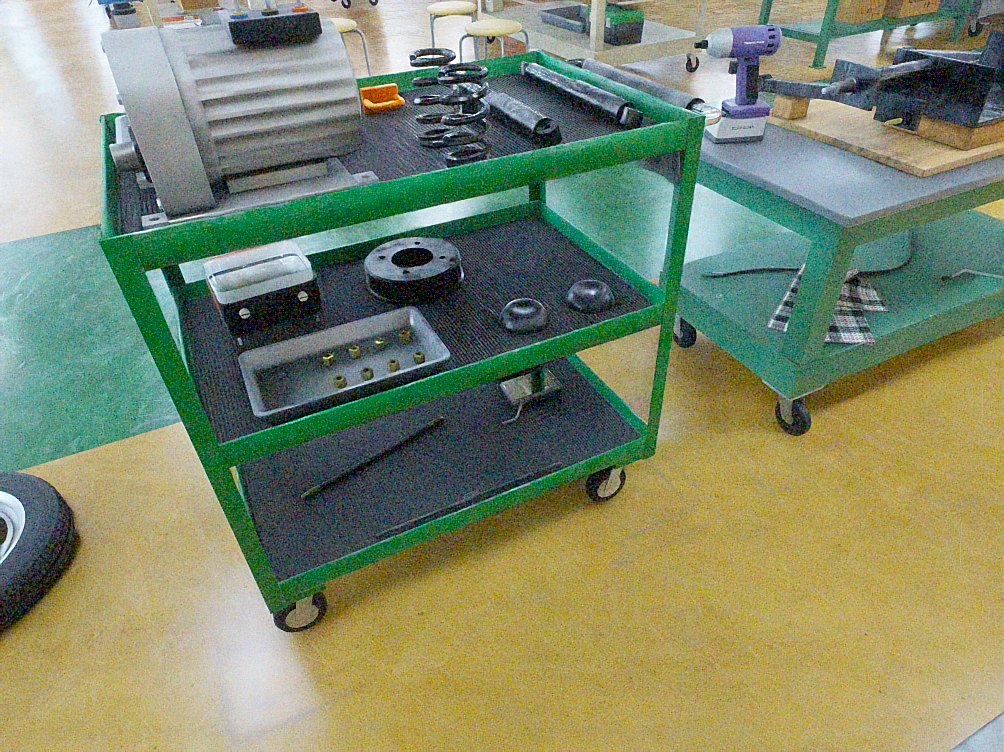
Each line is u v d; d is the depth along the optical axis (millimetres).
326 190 849
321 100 800
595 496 1462
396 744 1097
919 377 1811
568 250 1400
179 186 768
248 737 1114
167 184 761
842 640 1217
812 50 4797
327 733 1115
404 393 1005
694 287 1775
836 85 1325
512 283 1297
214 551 1421
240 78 762
